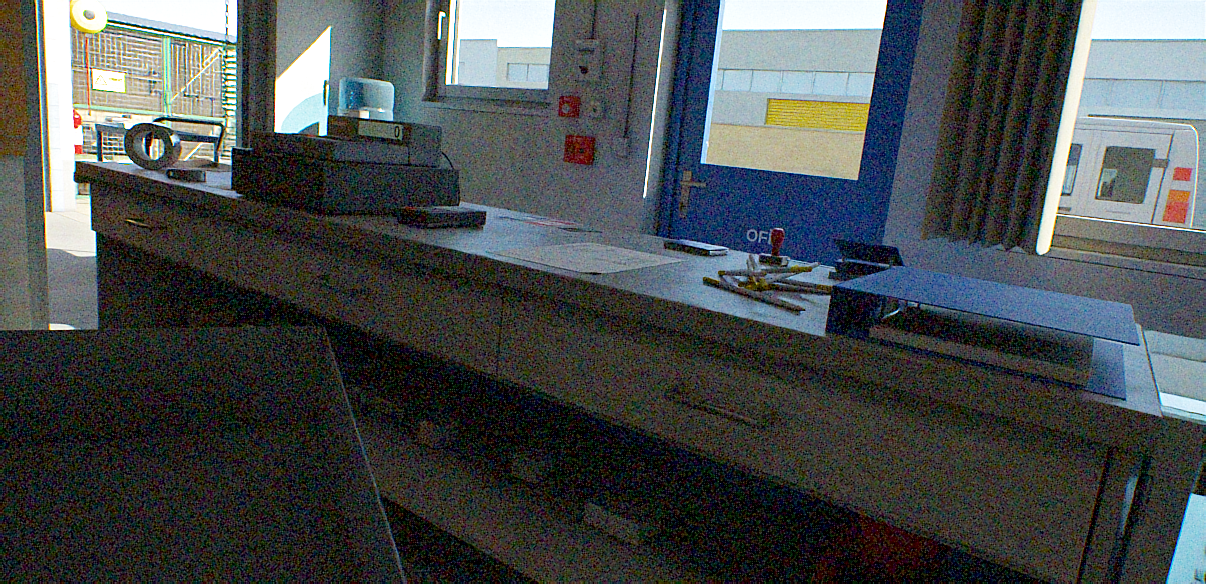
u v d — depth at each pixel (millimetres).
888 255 1202
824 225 2746
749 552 1268
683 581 1160
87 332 893
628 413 978
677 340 922
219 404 978
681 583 1153
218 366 967
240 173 1493
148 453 905
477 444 1594
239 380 983
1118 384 711
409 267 1213
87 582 653
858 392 794
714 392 898
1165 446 663
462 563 1733
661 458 1588
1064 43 2060
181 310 2215
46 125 6743
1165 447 663
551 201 3312
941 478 752
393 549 496
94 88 7480
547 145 3295
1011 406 688
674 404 934
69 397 899
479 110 3523
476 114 3536
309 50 3569
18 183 2723
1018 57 2129
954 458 743
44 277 2991
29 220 2841
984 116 2186
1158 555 673
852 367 773
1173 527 665
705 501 1441
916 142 2386
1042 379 699
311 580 690
